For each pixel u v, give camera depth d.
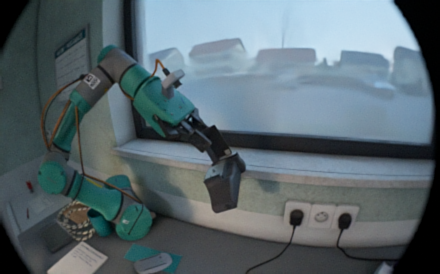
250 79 0.583
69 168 0.383
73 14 0.680
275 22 0.493
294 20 0.466
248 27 0.532
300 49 0.489
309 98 0.522
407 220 0.329
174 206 0.704
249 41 0.546
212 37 0.590
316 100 0.514
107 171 0.852
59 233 0.565
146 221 0.485
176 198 0.684
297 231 0.513
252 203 0.552
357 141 0.465
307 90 0.517
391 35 0.333
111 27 0.646
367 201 0.392
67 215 0.668
